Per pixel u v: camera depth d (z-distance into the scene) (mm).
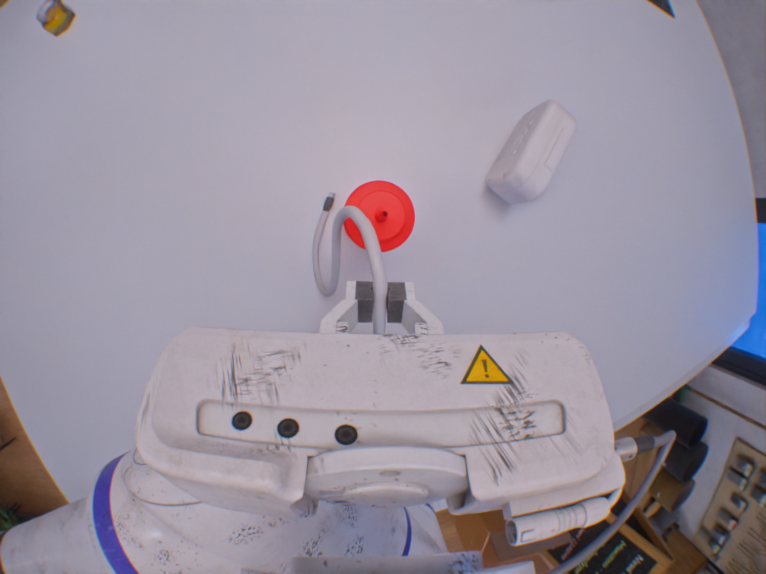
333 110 377
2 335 357
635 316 466
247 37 349
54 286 364
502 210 416
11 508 1176
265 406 113
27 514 1305
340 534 163
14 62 280
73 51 308
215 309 398
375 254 175
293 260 399
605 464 93
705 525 1142
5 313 354
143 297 385
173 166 366
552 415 112
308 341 136
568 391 118
